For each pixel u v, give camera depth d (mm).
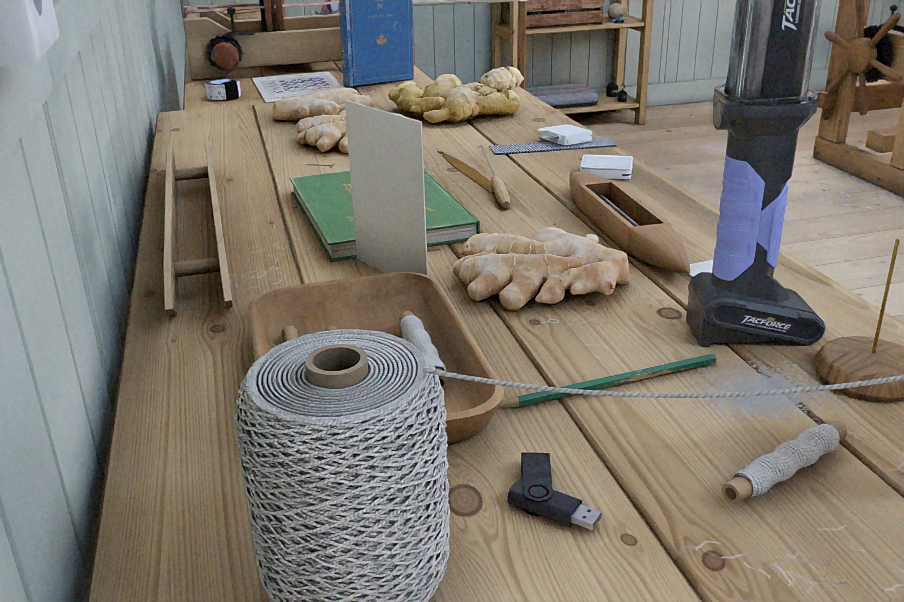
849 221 2867
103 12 853
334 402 359
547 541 459
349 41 1529
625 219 803
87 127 714
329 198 905
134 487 509
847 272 2508
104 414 612
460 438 533
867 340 610
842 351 597
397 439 354
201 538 468
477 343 655
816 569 435
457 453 531
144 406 588
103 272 692
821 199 3063
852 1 3171
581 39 4106
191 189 1004
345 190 927
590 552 451
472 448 535
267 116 1308
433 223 832
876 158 3179
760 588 425
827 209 2973
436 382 385
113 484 512
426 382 372
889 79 3047
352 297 700
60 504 452
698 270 758
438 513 392
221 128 1251
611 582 431
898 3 4463
